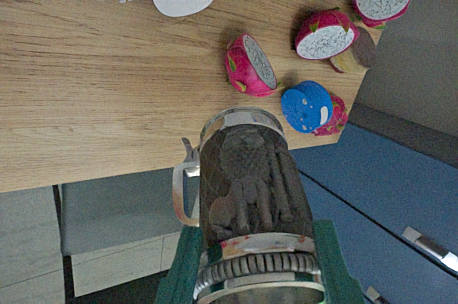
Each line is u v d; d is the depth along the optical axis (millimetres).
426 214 807
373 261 965
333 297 109
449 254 767
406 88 1204
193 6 310
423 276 831
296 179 191
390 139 882
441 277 790
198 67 362
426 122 1152
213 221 165
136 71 320
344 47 421
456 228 748
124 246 1416
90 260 1335
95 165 347
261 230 151
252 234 149
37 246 1142
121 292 630
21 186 309
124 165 370
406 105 1211
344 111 516
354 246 1024
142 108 346
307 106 424
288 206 161
